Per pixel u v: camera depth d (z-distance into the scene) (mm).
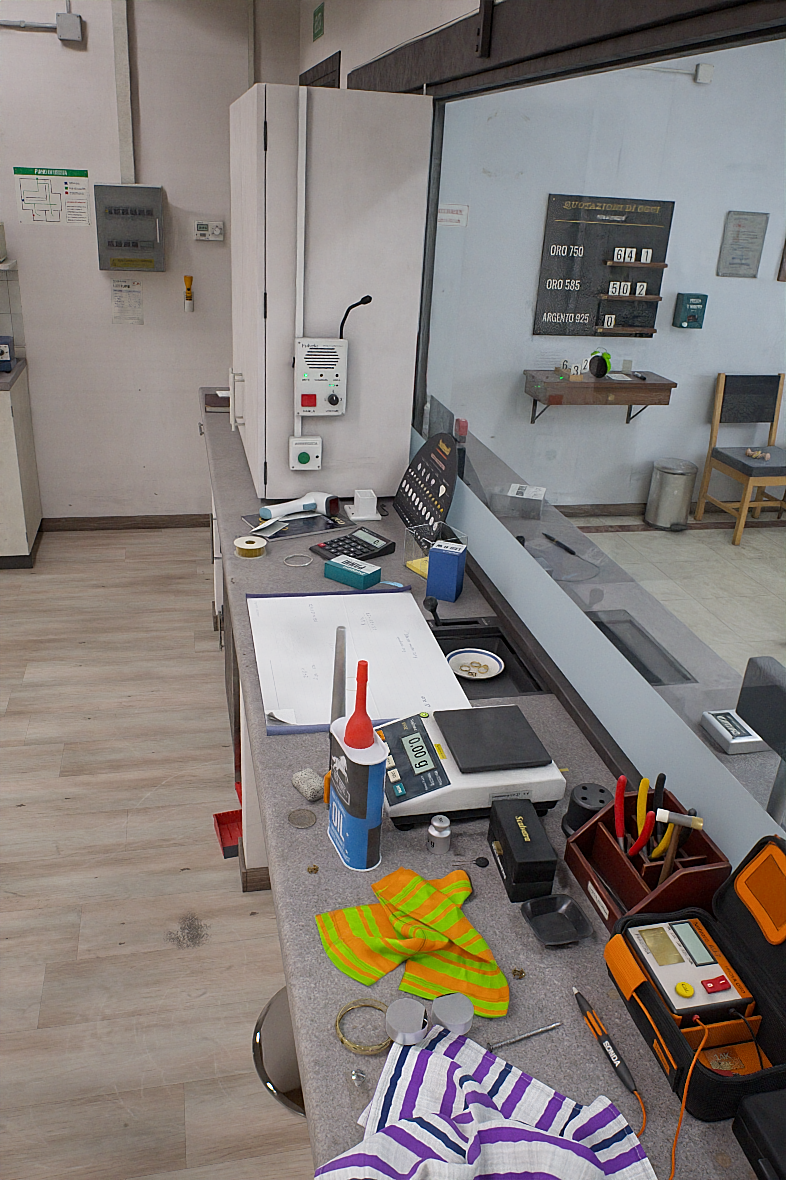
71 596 4056
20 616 3855
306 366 2169
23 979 2163
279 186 2021
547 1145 770
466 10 1837
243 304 2513
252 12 3944
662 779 1117
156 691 3374
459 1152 788
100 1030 2048
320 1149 813
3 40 3803
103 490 4710
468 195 4485
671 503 5168
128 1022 2072
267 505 2340
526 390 4952
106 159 4077
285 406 2234
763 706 1177
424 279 2420
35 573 4255
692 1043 912
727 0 961
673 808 1145
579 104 4415
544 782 1220
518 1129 789
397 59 2314
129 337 4421
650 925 1005
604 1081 888
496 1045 912
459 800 1201
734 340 5128
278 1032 2057
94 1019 2074
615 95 4433
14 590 4079
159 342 4462
